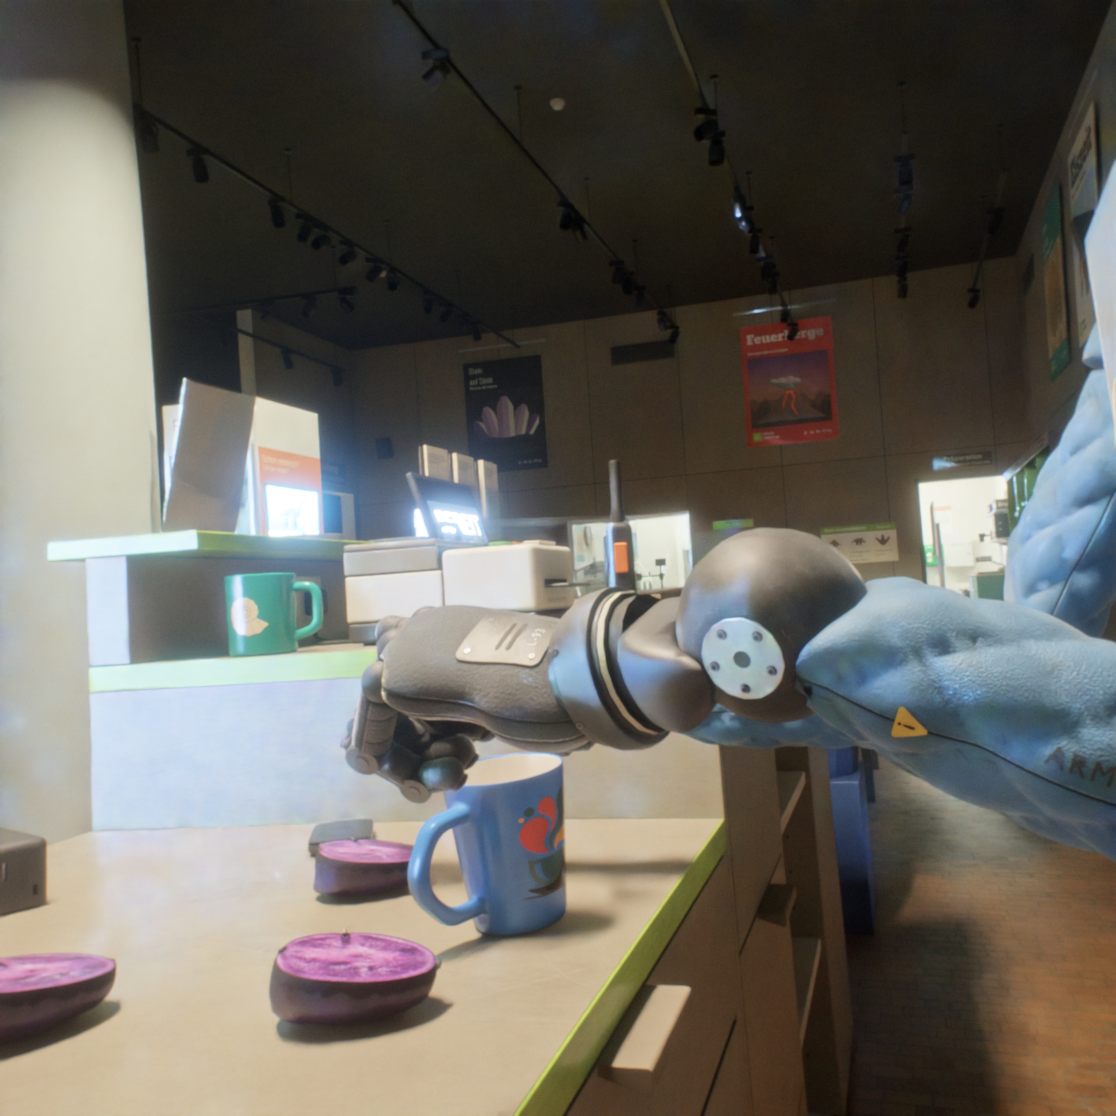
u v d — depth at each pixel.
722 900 1.096
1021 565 0.853
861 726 0.380
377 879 0.918
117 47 5.760
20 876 0.996
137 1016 0.705
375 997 0.637
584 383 14.571
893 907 3.473
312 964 0.653
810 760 2.148
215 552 1.417
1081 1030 2.537
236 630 1.326
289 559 1.703
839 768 3.327
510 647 0.468
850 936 3.215
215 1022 0.680
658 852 1.017
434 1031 0.635
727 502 13.999
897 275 11.240
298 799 1.285
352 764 0.517
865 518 13.535
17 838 1.016
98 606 1.366
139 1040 0.665
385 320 14.027
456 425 15.048
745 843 1.270
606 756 1.187
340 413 15.093
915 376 13.440
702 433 14.118
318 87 7.872
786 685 0.389
